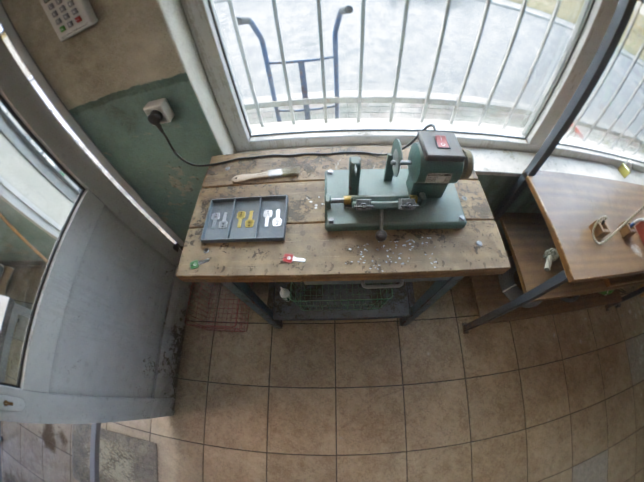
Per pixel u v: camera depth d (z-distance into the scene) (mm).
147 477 948
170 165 819
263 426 1115
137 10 373
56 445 963
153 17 398
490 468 929
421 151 499
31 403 421
